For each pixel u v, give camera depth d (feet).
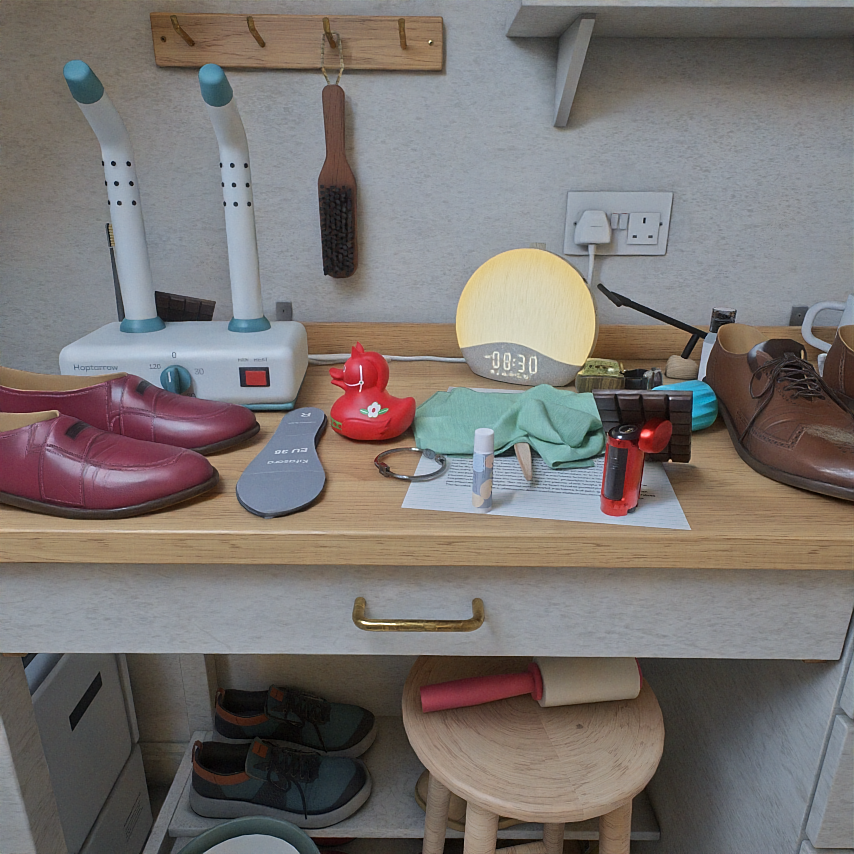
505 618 1.809
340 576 1.764
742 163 3.007
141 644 1.839
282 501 1.740
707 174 3.023
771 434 1.994
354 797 3.312
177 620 1.812
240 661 3.956
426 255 3.147
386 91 2.908
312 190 3.048
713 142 2.977
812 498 1.844
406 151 2.991
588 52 2.856
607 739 2.212
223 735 3.674
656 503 1.803
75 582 1.771
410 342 3.187
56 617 1.809
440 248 3.136
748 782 2.405
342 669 3.976
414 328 3.164
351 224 2.988
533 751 2.164
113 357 2.322
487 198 3.059
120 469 1.710
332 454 2.098
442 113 2.937
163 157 3.001
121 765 3.445
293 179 3.032
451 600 1.790
